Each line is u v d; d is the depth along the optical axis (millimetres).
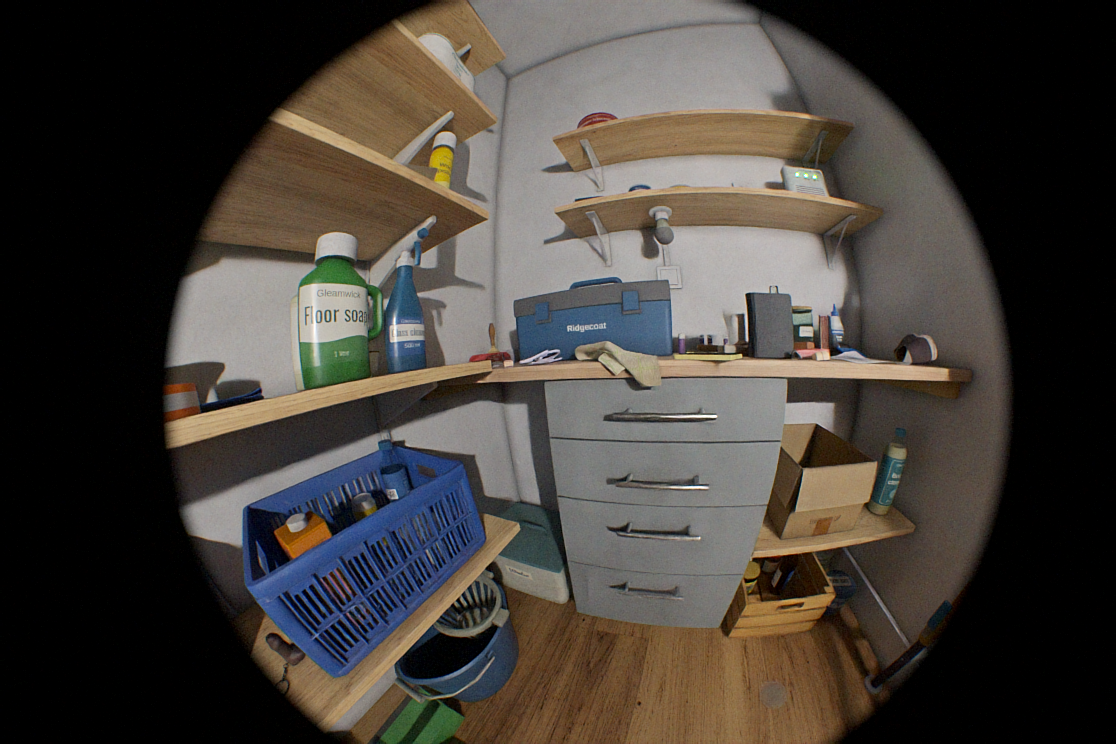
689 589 487
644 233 757
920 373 219
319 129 82
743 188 443
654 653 498
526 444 1076
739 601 497
